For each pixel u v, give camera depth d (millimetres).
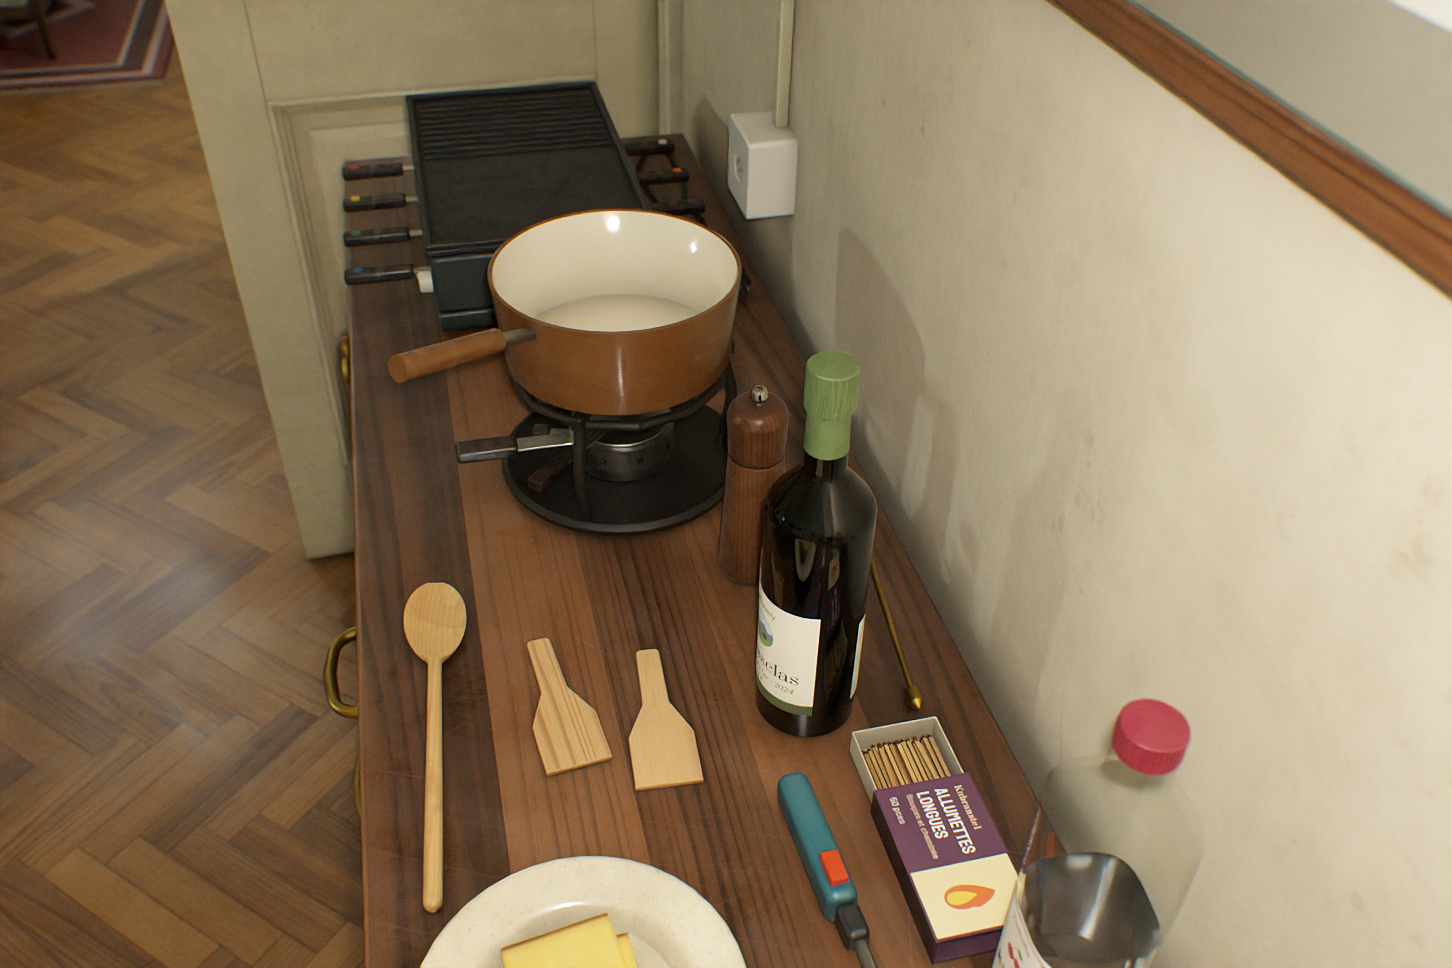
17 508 2418
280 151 1837
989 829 825
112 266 3153
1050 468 834
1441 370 493
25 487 2468
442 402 1235
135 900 1763
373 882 814
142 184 3514
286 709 2039
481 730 914
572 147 1454
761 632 879
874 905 807
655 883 796
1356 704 568
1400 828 551
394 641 982
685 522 1095
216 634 2167
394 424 1205
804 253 1326
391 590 1027
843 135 1152
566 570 1049
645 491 1120
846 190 1164
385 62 1804
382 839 840
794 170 1313
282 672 2101
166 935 1722
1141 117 673
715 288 1108
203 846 1834
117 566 2296
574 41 1860
